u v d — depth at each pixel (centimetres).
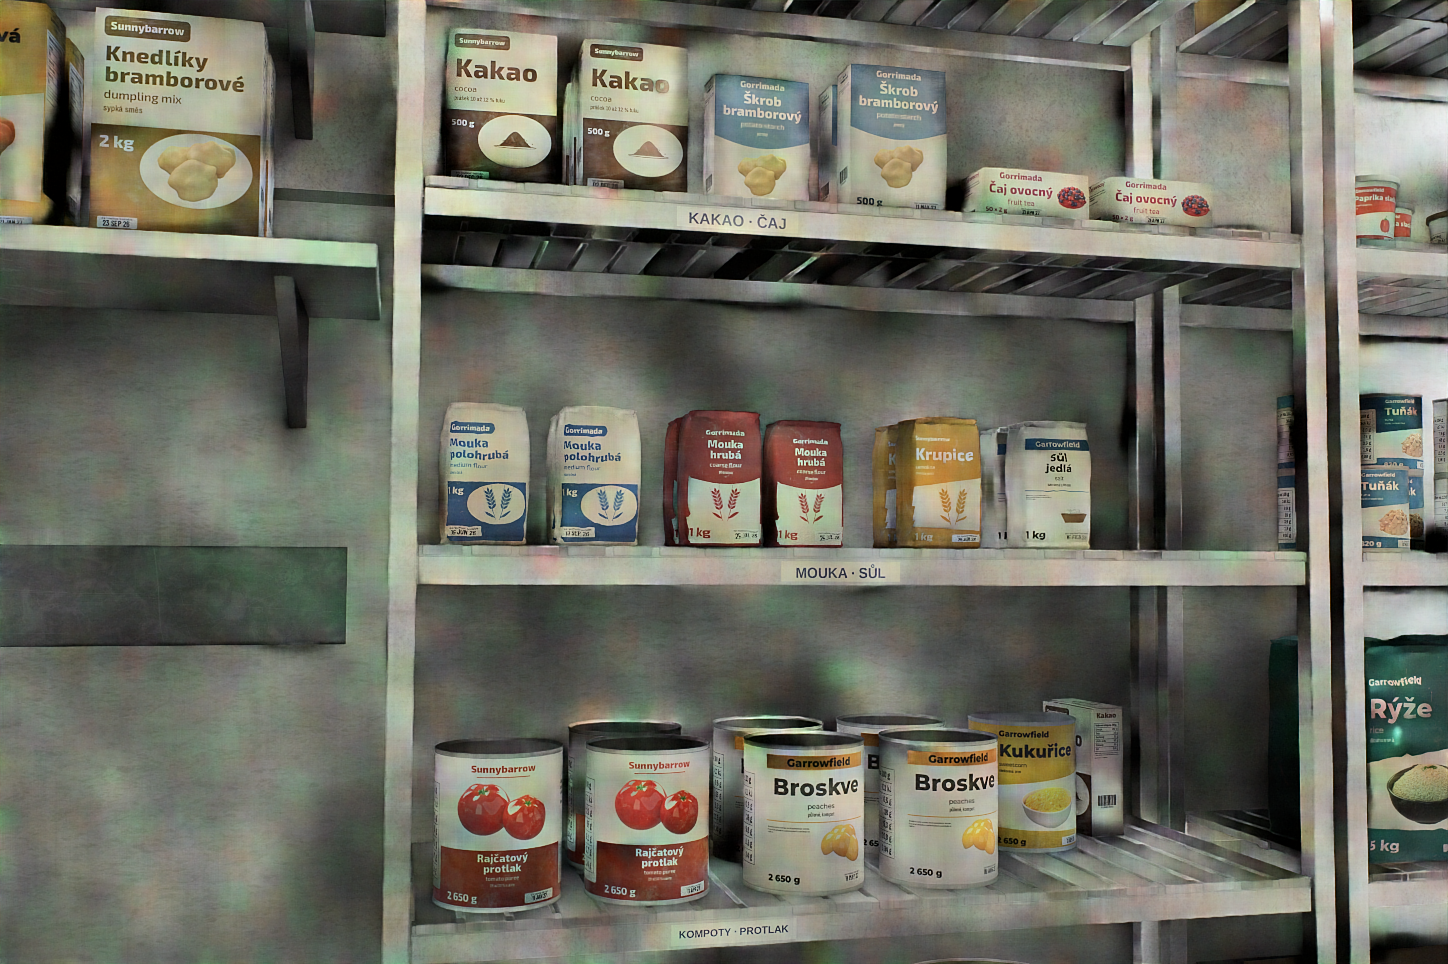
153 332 195.4
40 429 191.3
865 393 219.2
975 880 172.1
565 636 206.5
